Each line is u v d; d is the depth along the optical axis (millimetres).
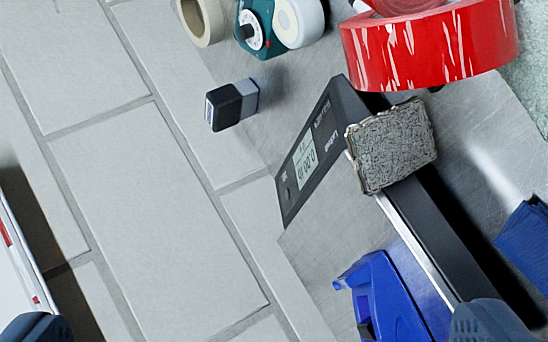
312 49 738
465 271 599
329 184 676
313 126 738
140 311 864
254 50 776
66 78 982
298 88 804
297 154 801
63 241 875
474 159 574
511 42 425
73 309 842
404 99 627
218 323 886
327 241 736
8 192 883
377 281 619
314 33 683
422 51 408
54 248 868
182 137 996
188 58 1061
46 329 129
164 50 1054
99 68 1005
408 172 592
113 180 932
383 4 431
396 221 599
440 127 597
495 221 583
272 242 962
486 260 617
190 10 979
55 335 132
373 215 622
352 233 675
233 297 908
